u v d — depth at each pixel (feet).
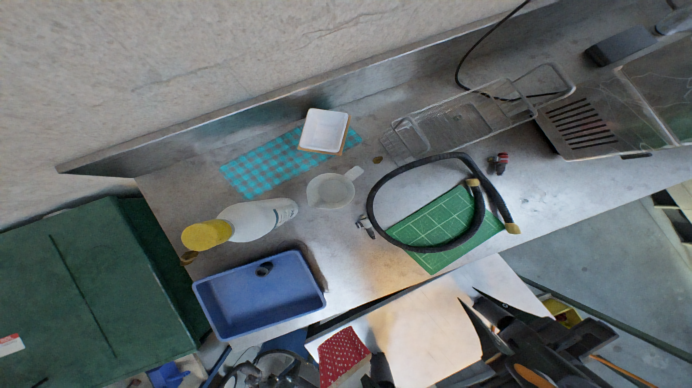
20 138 0.611
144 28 0.440
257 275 0.968
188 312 1.116
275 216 0.674
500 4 0.804
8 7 0.338
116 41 0.445
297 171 1.087
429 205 1.076
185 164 1.095
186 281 1.211
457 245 1.013
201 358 3.809
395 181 1.095
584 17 1.125
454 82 1.135
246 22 0.508
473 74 1.139
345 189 1.091
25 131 0.592
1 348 1.027
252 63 0.646
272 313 1.025
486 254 1.071
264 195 1.086
